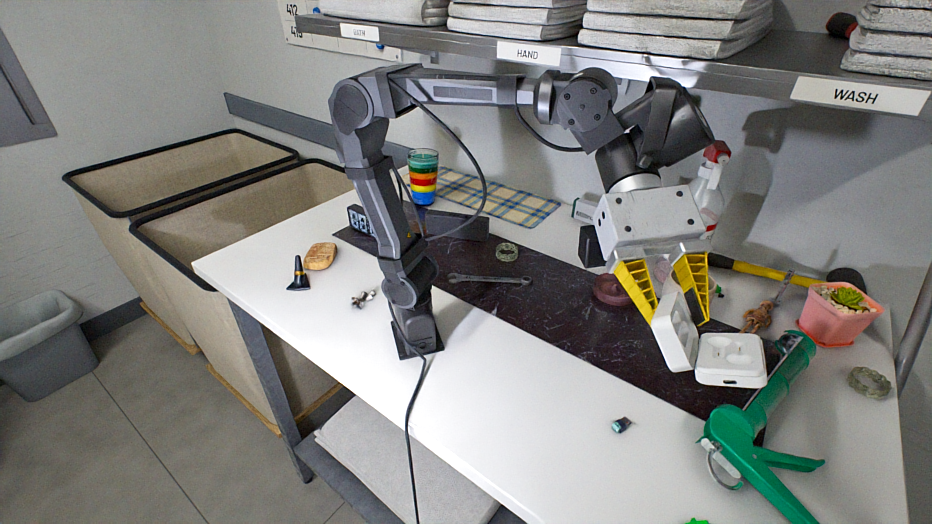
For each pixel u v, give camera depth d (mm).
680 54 541
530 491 540
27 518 1358
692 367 348
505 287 873
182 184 2005
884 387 666
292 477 1468
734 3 492
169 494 1421
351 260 954
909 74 446
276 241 1017
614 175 442
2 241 1639
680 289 770
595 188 1129
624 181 433
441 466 1209
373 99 507
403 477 1183
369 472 1195
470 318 801
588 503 528
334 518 1361
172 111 1941
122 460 1516
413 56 1298
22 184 1630
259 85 1883
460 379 684
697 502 530
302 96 1728
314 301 839
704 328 777
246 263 943
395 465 1211
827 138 798
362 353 729
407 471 1197
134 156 1815
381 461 1221
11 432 1605
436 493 1148
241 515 1368
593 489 542
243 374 1354
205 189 1572
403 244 651
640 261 404
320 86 1630
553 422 621
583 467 566
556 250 989
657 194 423
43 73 1573
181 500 1405
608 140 441
